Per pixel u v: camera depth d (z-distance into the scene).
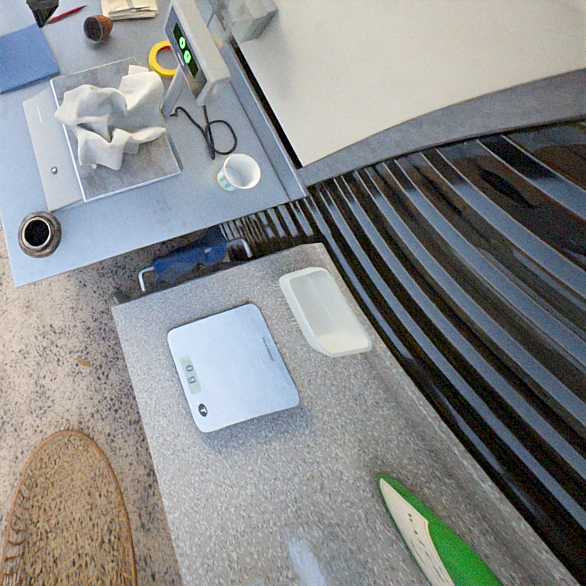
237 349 0.843
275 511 0.784
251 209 0.932
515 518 0.762
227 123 1.009
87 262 0.895
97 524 1.440
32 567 1.424
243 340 0.849
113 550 1.426
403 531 0.776
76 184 0.880
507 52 0.490
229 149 0.990
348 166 0.732
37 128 0.969
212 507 0.782
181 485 0.788
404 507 0.762
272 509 0.785
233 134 0.999
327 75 0.725
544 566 0.758
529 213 0.662
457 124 0.541
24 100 1.059
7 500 1.463
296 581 0.768
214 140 1.000
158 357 0.855
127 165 0.874
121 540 1.404
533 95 0.483
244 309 0.871
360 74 0.653
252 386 0.821
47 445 1.489
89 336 1.620
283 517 0.783
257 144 0.993
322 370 0.847
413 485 0.807
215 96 0.659
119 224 0.926
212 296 0.898
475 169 0.630
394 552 0.785
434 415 0.787
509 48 0.488
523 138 0.636
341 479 0.801
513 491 1.519
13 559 1.382
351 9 0.636
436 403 1.562
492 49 0.498
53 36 1.137
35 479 1.473
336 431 0.818
